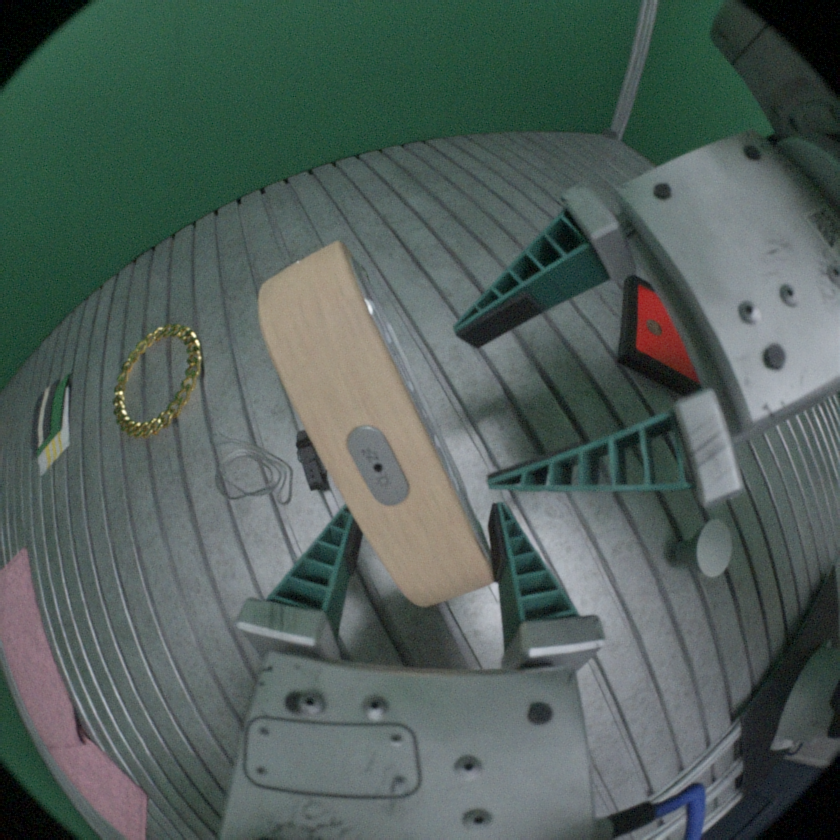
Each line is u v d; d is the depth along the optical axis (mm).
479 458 289
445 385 328
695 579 244
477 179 453
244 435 302
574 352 329
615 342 330
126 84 150
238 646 236
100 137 197
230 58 217
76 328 384
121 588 246
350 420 110
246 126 344
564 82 419
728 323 55
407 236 391
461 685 68
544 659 78
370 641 237
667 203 66
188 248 418
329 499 292
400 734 56
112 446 301
